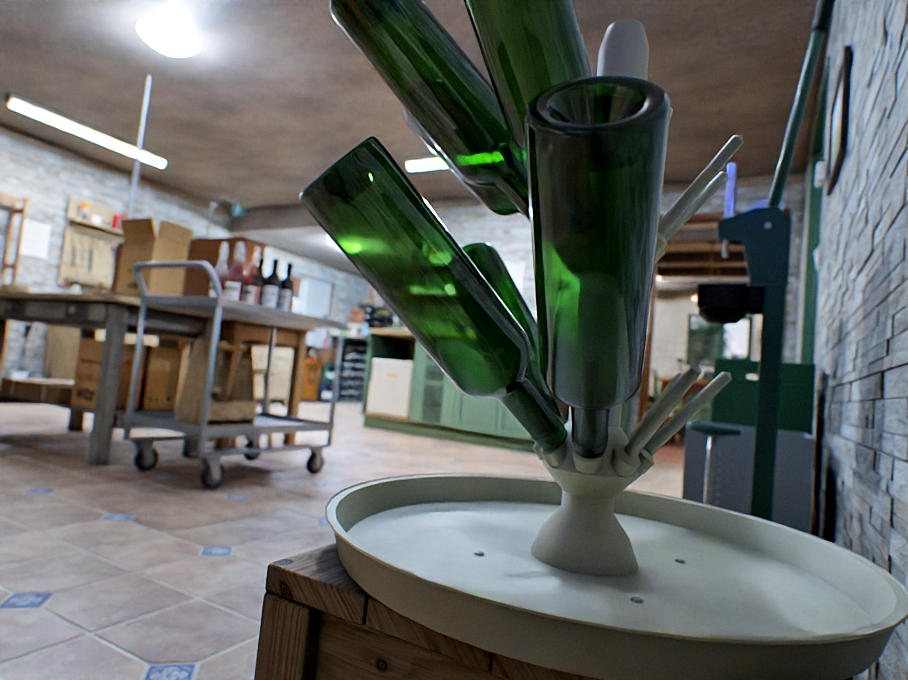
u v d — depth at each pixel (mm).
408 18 2877
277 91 3790
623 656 306
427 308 5716
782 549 588
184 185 6130
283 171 5370
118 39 3338
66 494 1946
